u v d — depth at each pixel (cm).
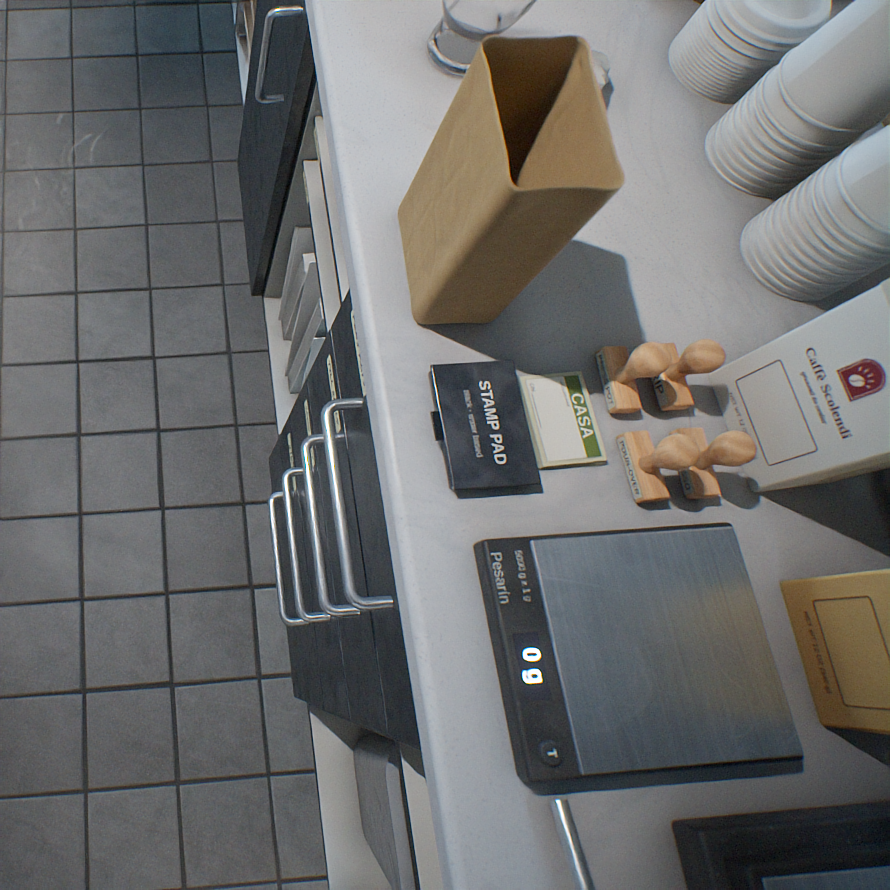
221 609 139.1
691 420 61.5
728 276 66.2
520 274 55.6
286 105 100.2
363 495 72.4
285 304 141.2
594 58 69.9
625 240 67.2
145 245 164.7
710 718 51.1
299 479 107.0
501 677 53.3
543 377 61.8
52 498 145.2
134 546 142.5
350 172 68.9
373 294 64.7
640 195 68.8
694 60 71.3
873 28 54.7
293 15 88.2
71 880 123.9
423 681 54.6
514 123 57.4
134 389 153.3
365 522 72.3
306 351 122.4
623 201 68.6
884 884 45.0
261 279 142.7
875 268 60.4
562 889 50.1
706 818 50.3
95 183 169.7
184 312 159.4
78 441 149.4
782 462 56.3
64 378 153.7
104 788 128.8
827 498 59.6
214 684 134.7
